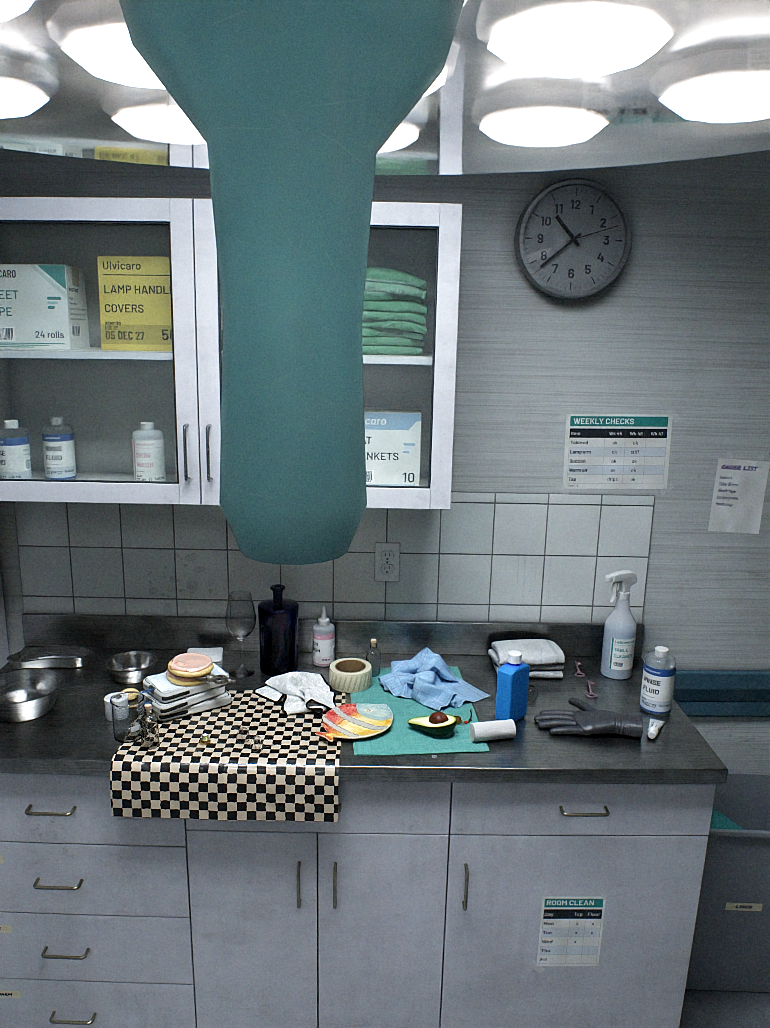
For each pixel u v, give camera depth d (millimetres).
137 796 1710
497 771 1727
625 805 1778
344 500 191
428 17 160
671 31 196
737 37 198
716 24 190
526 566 2275
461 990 1891
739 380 2165
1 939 1853
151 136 325
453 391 1842
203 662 1938
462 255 2087
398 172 397
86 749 1760
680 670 2345
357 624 2295
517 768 1727
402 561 2269
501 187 2049
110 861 1804
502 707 1907
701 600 2310
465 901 1795
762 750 2423
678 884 1827
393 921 1844
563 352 2146
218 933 1850
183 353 1819
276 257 174
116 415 1857
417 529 2248
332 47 155
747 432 2198
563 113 277
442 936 1855
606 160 355
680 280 2104
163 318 1807
